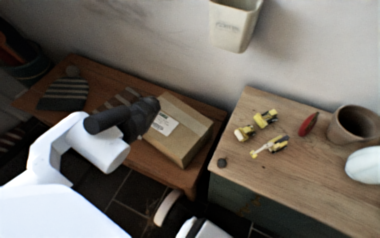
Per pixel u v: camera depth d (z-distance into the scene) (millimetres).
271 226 1011
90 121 364
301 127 670
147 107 545
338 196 607
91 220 68
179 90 1093
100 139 388
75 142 386
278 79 748
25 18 1198
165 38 829
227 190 824
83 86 1085
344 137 606
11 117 1475
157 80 1109
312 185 622
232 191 802
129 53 1022
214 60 808
